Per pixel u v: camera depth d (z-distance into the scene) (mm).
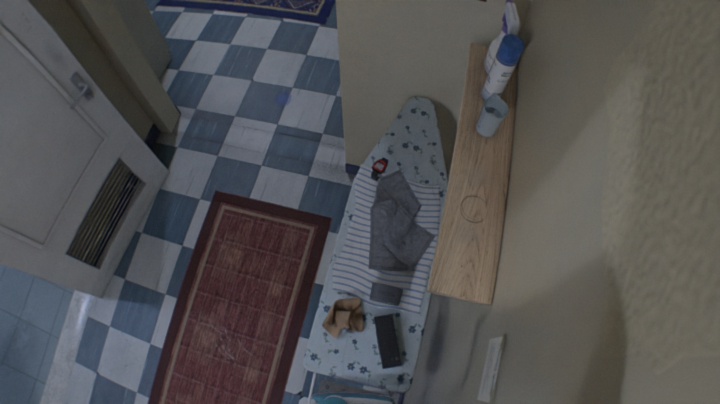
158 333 2110
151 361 2052
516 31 925
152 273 2231
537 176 777
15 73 1158
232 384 2025
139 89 2095
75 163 1638
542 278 631
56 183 1557
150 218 2350
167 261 2258
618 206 430
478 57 1130
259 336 2121
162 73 2734
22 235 1431
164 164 2480
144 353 2065
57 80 1355
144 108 2303
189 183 2433
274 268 2254
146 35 2401
